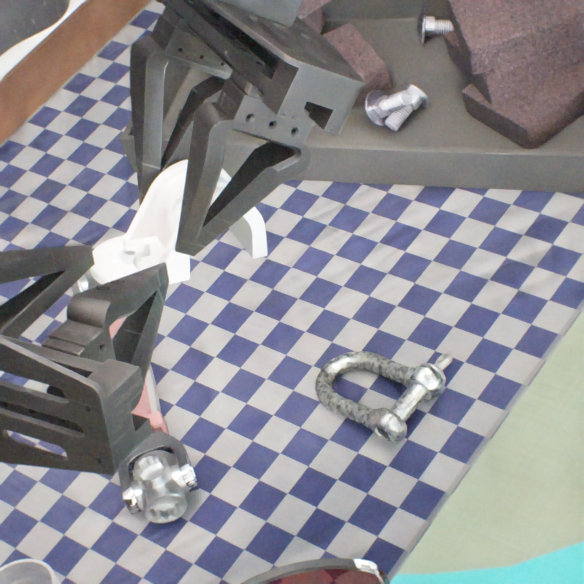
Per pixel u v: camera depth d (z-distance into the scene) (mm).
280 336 1068
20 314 658
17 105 1341
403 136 1174
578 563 886
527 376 989
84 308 593
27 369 563
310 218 1145
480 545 911
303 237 1132
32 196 1246
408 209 1125
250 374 1050
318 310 1076
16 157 1288
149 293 632
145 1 1405
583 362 986
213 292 1116
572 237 1064
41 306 667
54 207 1230
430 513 934
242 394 1039
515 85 1129
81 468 578
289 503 966
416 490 948
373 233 1116
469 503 933
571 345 999
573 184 1085
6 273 644
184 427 1032
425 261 1083
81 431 591
